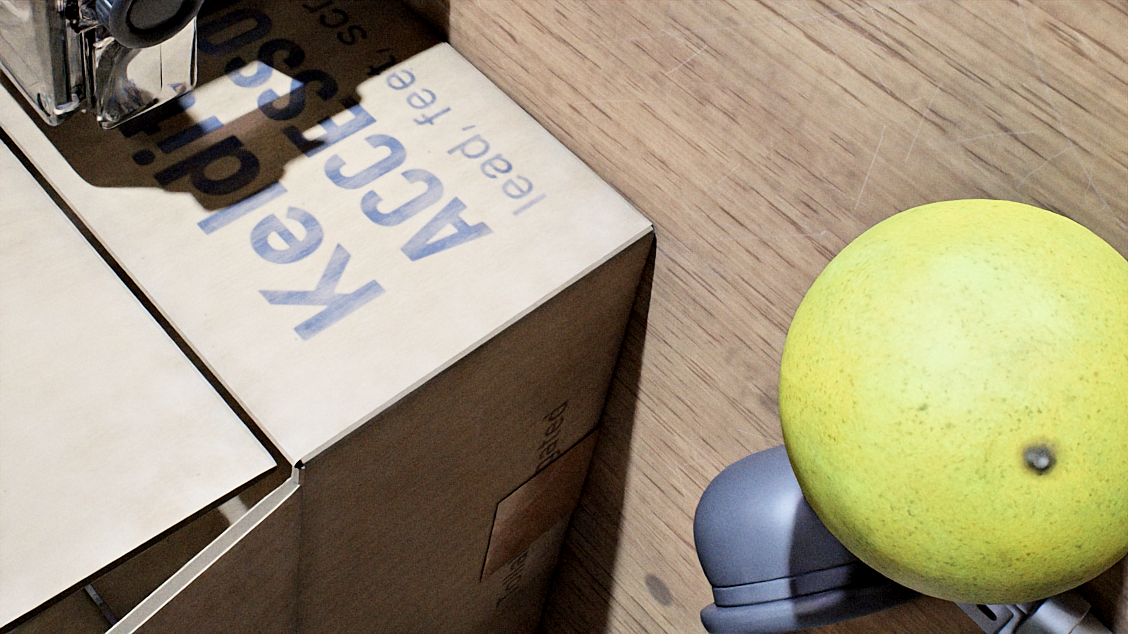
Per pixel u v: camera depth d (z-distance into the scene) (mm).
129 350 328
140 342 331
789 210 339
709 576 343
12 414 310
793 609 321
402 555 388
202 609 314
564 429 419
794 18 312
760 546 328
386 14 418
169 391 323
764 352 368
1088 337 240
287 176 371
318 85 395
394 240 362
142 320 335
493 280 357
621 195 385
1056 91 271
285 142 379
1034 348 237
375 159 379
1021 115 279
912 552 247
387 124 389
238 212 361
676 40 343
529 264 362
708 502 343
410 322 345
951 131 293
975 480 237
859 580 326
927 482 239
